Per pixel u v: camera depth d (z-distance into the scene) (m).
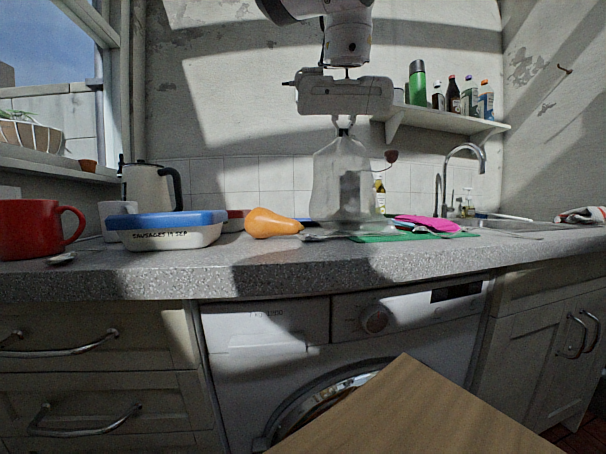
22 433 0.220
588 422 0.566
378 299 0.309
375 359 0.344
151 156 0.696
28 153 0.311
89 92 0.653
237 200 0.770
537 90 0.756
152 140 0.687
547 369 0.414
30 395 0.222
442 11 0.788
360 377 0.301
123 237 0.249
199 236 0.278
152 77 0.649
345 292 0.302
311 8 0.212
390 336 0.331
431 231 0.355
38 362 0.212
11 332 0.197
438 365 0.367
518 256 0.270
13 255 0.203
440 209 0.853
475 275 0.345
